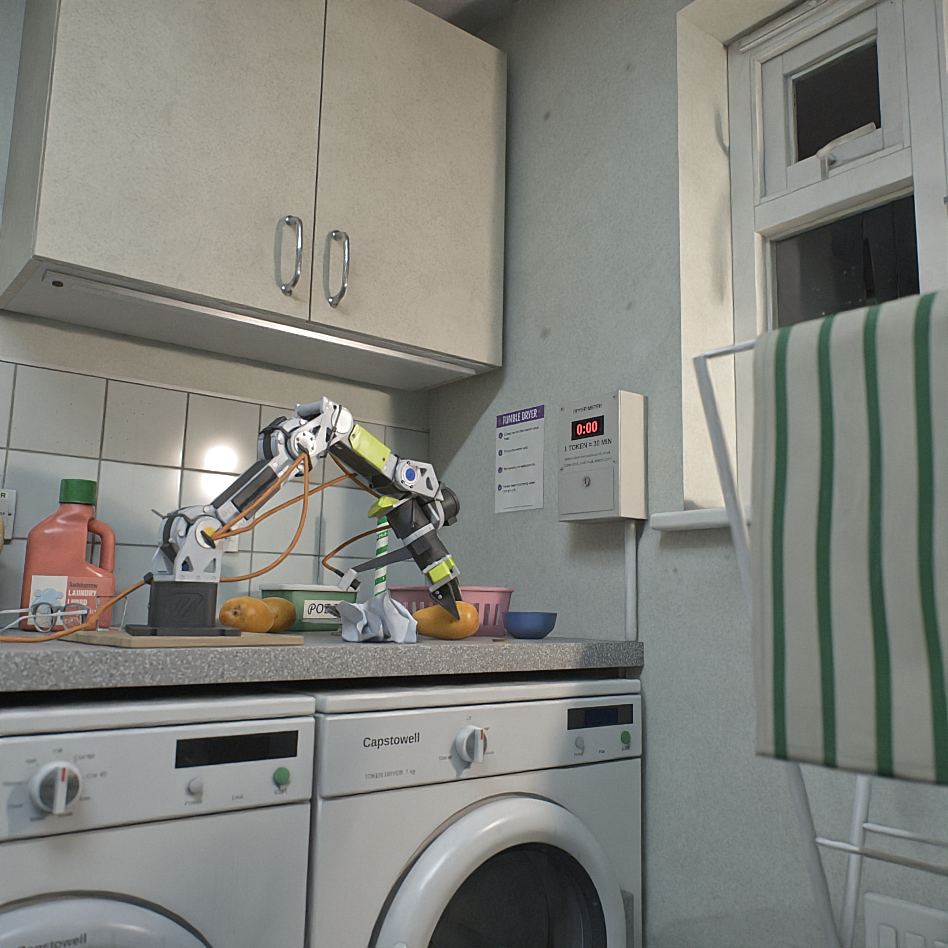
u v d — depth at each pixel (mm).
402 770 1154
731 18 1622
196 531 1139
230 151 1500
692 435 1505
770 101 1634
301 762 1066
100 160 1360
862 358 646
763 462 702
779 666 668
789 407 689
